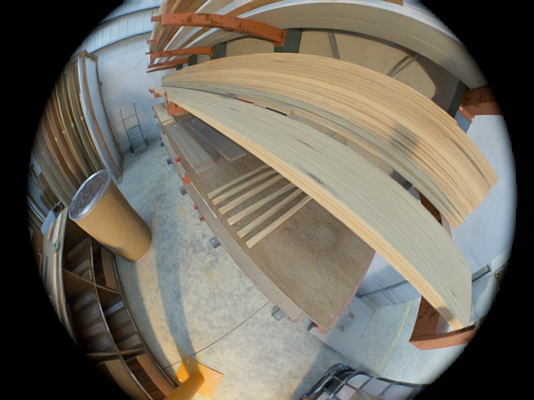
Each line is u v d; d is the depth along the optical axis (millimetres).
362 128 274
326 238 553
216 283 1165
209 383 444
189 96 429
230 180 706
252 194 644
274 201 651
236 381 523
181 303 952
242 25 324
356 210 128
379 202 141
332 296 397
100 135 1109
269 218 588
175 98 421
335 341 807
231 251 857
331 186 146
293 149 187
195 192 1131
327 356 740
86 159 1035
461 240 321
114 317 487
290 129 237
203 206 1051
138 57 1157
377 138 259
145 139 2457
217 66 505
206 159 731
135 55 1066
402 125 199
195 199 1084
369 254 514
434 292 66
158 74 1813
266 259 472
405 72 302
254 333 898
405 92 155
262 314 1031
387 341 732
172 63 1136
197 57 1341
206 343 751
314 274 450
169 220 1512
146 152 2415
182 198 1763
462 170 116
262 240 519
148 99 2049
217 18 244
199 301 1012
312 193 154
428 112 138
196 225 1541
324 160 180
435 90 234
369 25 162
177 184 1916
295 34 471
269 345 830
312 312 359
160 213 1547
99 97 964
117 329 424
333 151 204
